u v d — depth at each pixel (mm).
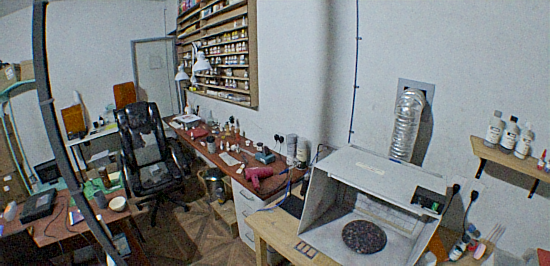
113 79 2550
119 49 2474
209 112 2243
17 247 302
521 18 255
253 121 1651
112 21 2234
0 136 1056
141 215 1829
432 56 620
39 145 1816
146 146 1944
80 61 2076
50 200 793
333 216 873
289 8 1079
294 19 1080
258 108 1558
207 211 1989
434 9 541
